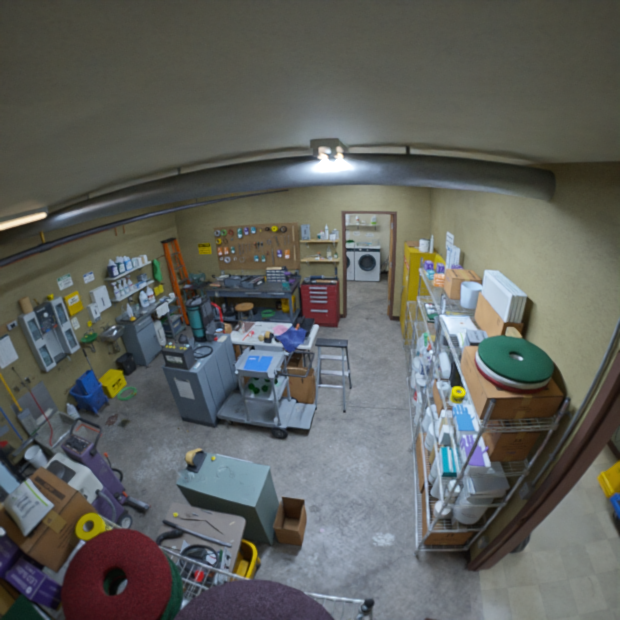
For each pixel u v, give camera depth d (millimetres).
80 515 626
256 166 1473
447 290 2499
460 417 1605
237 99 512
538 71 271
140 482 2592
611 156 633
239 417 3356
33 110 272
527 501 1203
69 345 3282
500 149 1061
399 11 203
